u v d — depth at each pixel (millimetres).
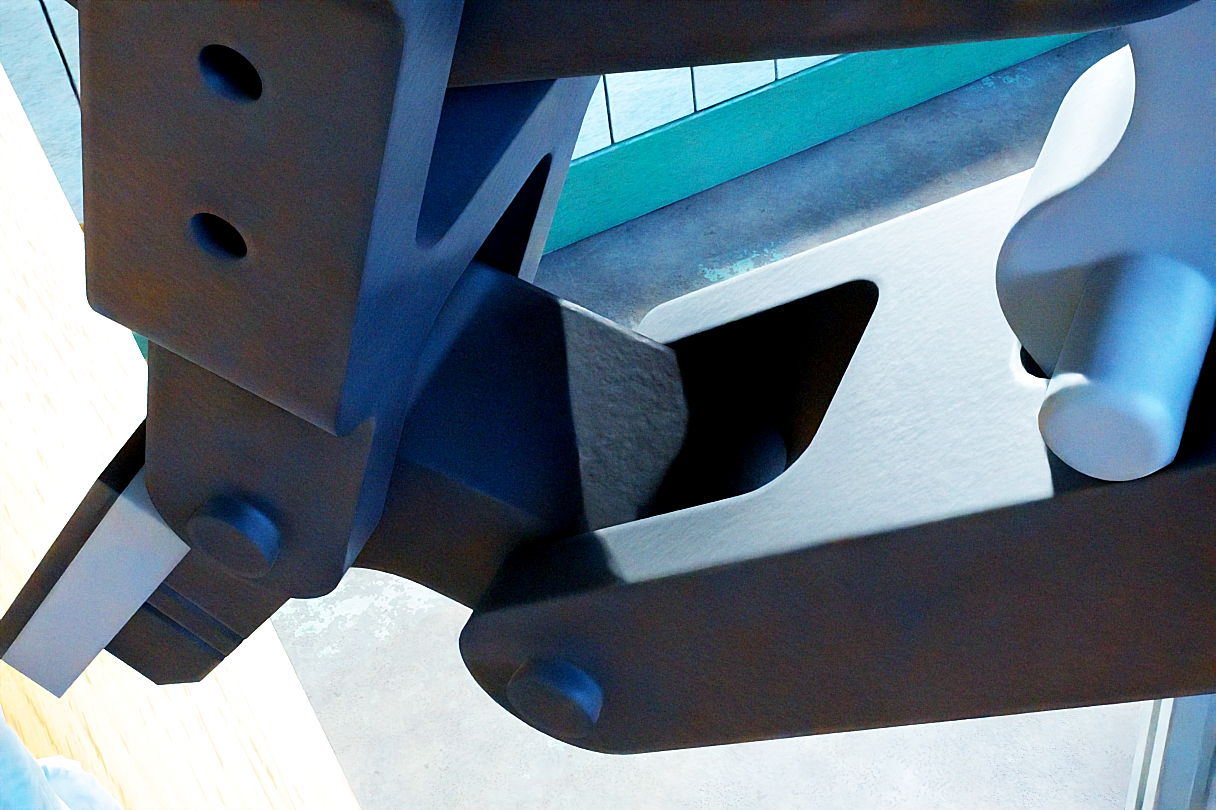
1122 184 65
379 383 80
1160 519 65
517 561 93
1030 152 1867
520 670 92
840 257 94
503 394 97
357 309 68
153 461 95
